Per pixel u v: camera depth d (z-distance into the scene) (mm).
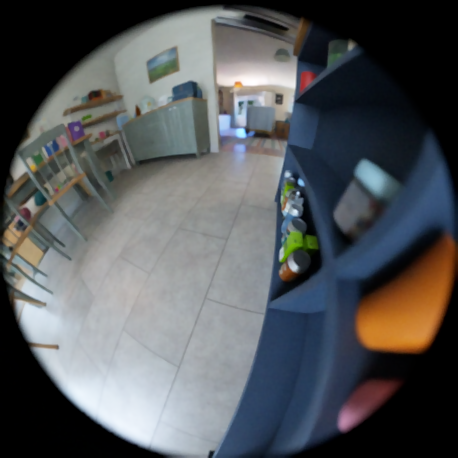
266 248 581
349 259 80
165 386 205
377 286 75
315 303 183
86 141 460
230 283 481
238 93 3863
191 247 595
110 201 982
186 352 307
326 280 105
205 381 239
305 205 536
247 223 687
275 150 1813
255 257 553
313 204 178
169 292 452
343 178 238
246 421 93
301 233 333
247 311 408
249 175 1081
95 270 484
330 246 115
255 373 196
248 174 1095
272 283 361
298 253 300
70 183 400
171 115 996
